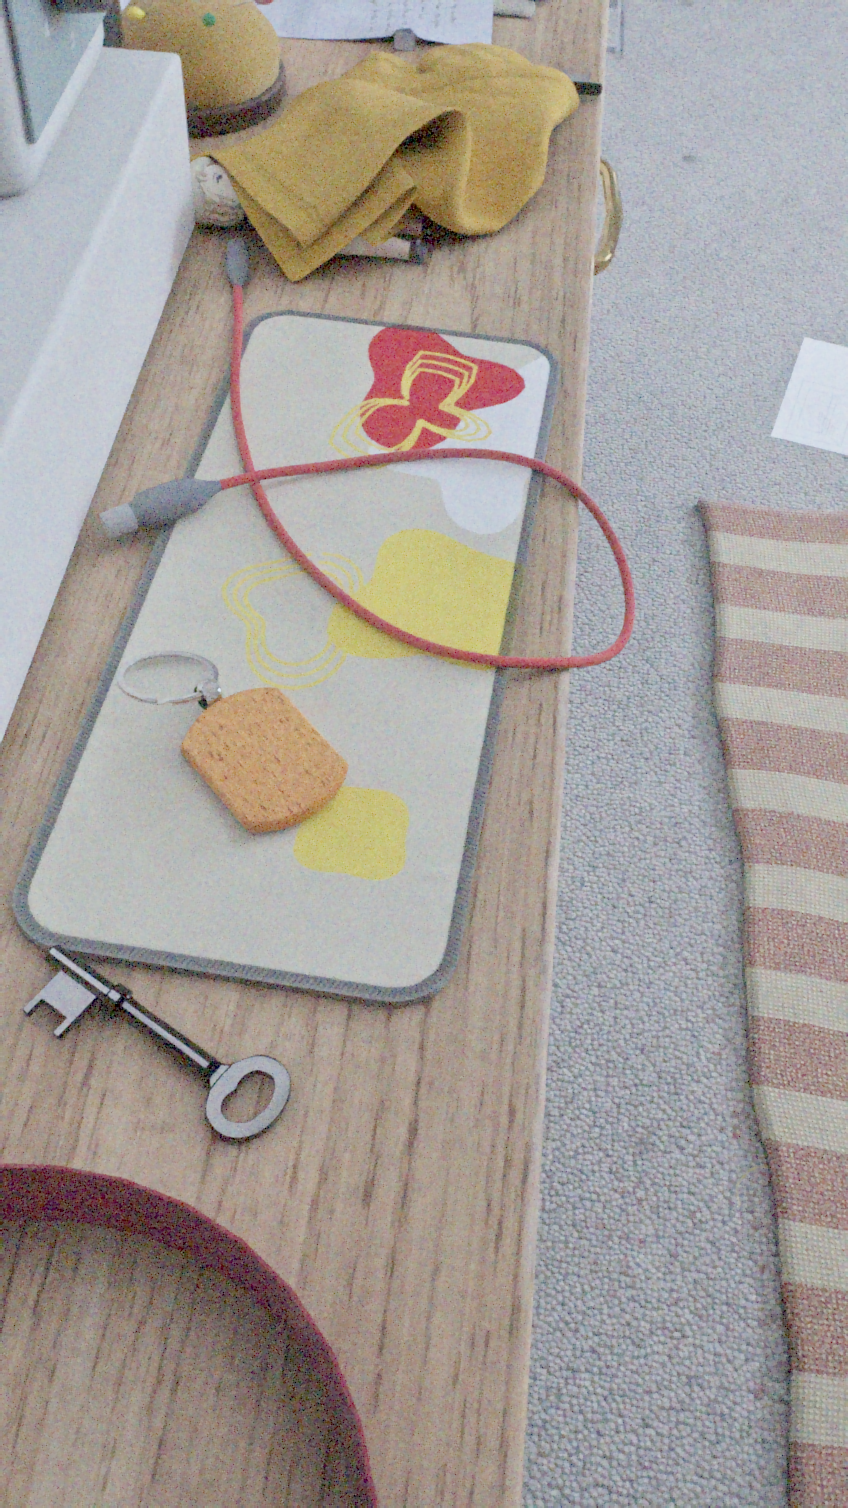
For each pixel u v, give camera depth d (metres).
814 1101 1.190
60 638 0.473
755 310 1.903
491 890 0.418
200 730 0.437
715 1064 1.221
